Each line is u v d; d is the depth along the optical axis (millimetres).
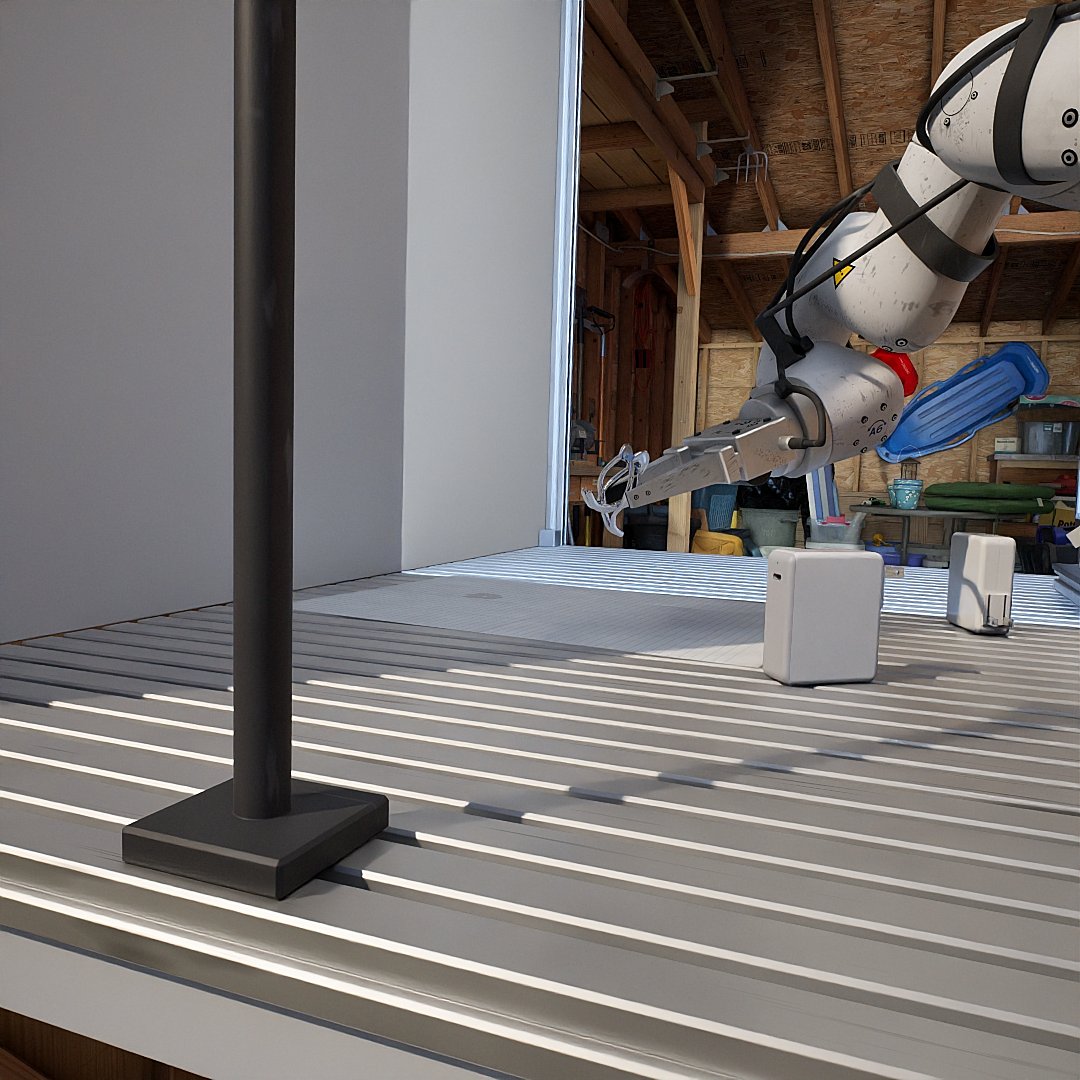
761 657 624
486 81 1194
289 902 259
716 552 5704
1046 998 222
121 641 617
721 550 5715
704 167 3982
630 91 3097
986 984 227
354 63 918
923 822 342
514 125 1283
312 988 243
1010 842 317
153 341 697
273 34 267
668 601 881
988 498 5254
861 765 397
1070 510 5653
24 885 289
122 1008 283
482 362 1233
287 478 283
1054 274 5784
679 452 712
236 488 280
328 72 880
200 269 738
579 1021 219
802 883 281
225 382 773
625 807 339
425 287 1078
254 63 267
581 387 5009
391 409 1024
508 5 1242
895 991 224
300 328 863
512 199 1292
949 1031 207
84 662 550
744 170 4821
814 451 689
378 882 277
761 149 4569
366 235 957
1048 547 4888
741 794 357
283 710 288
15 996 301
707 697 510
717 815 338
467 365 1192
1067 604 957
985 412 6663
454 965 231
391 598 847
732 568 1216
